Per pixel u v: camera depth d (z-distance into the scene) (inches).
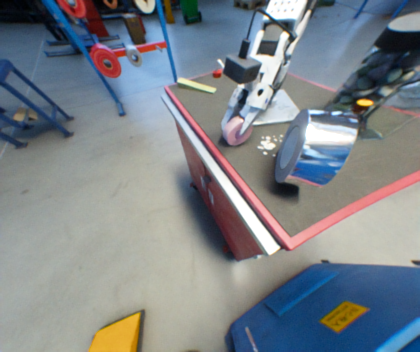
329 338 14.83
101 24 169.67
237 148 13.96
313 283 24.80
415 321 13.19
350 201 10.17
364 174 11.30
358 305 16.58
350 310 16.45
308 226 9.38
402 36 10.58
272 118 15.52
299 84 19.93
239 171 12.32
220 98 19.75
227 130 12.56
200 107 18.82
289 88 19.62
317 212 9.86
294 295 24.23
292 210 10.03
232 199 12.01
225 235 31.84
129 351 27.44
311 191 10.76
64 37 171.68
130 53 69.95
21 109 70.84
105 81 77.82
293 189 10.96
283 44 9.41
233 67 8.35
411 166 11.44
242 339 22.46
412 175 11.15
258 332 21.55
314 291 22.95
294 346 16.07
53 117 69.02
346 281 21.35
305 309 20.19
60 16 61.28
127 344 28.23
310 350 14.77
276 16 9.36
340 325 15.42
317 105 16.86
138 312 32.65
